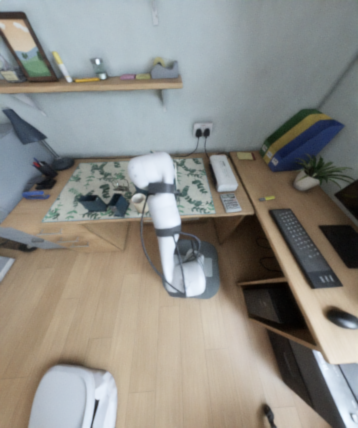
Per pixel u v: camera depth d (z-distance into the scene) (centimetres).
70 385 78.5
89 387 76.1
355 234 66.2
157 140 103.6
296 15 58.6
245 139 106.9
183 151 113.0
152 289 117.9
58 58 59.0
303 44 65.9
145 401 82.7
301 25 61.0
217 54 67.1
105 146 105.4
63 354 95.0
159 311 108.8
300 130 89.3
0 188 75.9
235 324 103.5
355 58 71.1
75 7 54.1
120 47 63.5
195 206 79.2
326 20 60.2
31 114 84.4
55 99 78.7
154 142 104.8
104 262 132.0
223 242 142.8
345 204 63.9
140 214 76.2
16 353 95.5
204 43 63.9
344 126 72.0
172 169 27.1
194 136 99.4
